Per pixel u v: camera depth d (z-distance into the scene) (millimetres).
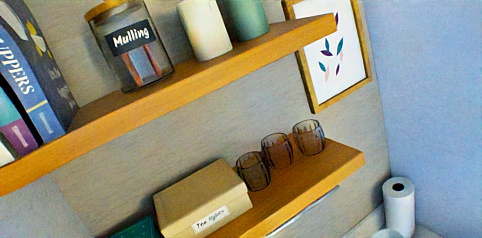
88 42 519
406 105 816
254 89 695
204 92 406
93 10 386
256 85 695
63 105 405
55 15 481
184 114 631
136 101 369
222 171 588
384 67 827
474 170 691
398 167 966
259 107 712
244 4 501
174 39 588
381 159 972
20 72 310
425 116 766
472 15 546
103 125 357
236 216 537
